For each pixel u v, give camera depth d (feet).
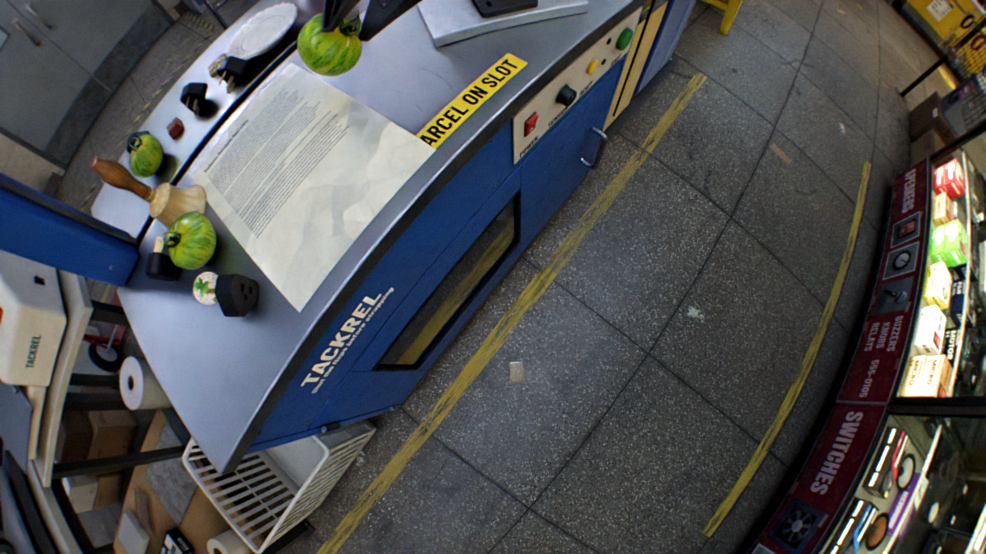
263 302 1.032
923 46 5.227
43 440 0.813
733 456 3.318
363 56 1.216
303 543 3.133
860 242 3.772
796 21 4.669
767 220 3.803
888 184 3.981
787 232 3.778
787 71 4.326
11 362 0.576
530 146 1.660
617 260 3.704
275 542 2.588
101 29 3.175
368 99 1.169
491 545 3.183
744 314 3.597
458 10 1.189
